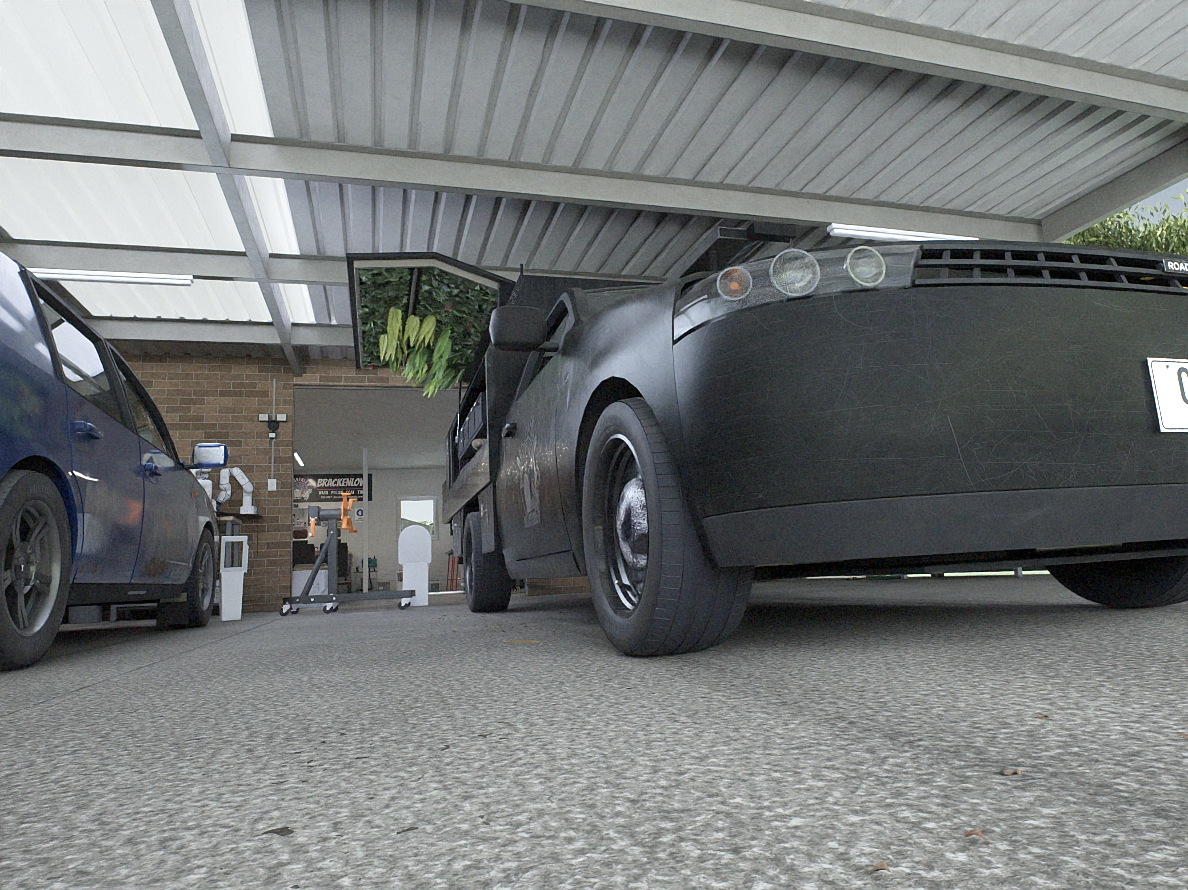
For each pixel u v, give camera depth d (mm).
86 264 4984
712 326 1404
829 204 4968
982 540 1269
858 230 4926
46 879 545
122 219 4683
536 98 3781
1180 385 1316
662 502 1576
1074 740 785
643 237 5390
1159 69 3774
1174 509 1336
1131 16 3352
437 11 3123
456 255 5579
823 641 1913
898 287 1341
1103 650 1432
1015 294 1292
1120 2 3254
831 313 1286
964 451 1231
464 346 5307
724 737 906
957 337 1257
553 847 569
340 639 2954
